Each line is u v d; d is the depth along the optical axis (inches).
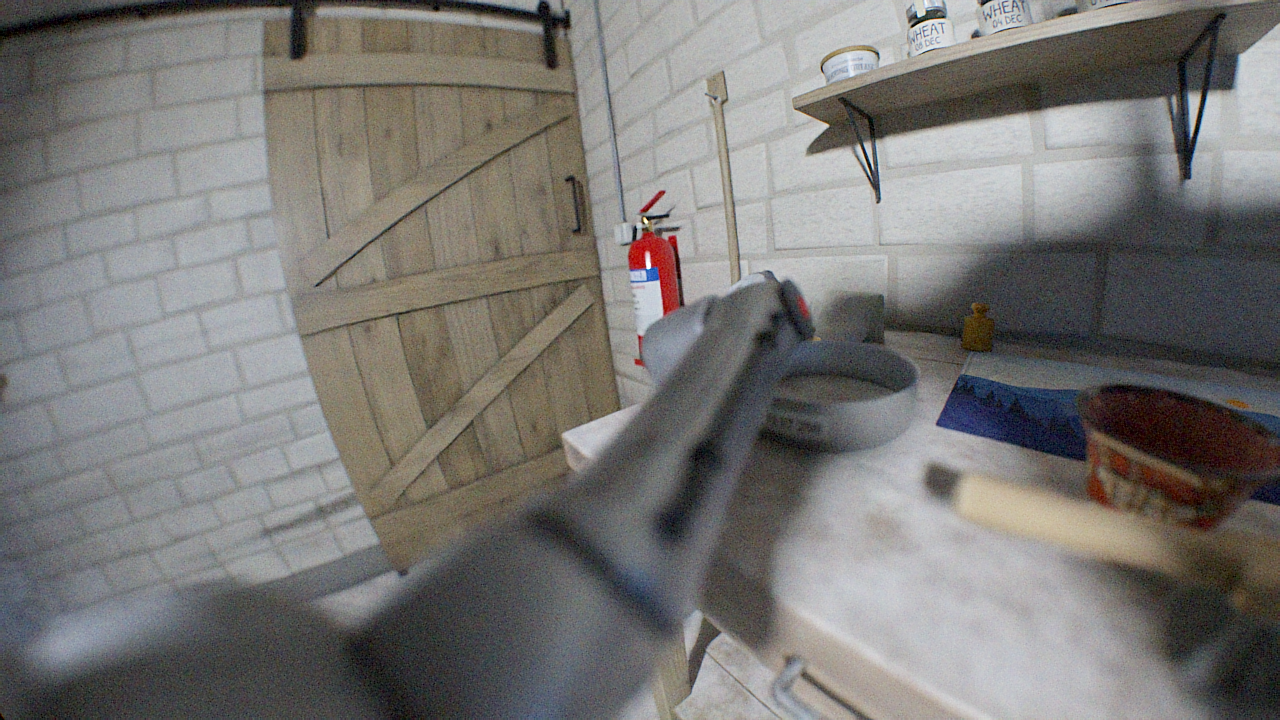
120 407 22.09
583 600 2.85
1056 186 13.89
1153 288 10.66
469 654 2.27
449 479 48.74
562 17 48.77
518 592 2.77
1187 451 4.28
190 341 27.68
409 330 43.62
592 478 4.99
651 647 3.17
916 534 7.23
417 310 43.98
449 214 44.79
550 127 51.43
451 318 46.94
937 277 21.43
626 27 39.69
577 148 54.74
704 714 19.46
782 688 7.06
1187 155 7.51
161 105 20.99
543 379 56.61
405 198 40.41
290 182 31.87
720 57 30.50
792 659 7.85
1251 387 6.01
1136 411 5.60
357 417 40.31
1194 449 4.12
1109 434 4.66
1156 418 5.15
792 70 25.55
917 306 23.08
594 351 61.72
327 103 32.55
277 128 29.57
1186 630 2.18
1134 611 3.20
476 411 49.90
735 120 31.74
